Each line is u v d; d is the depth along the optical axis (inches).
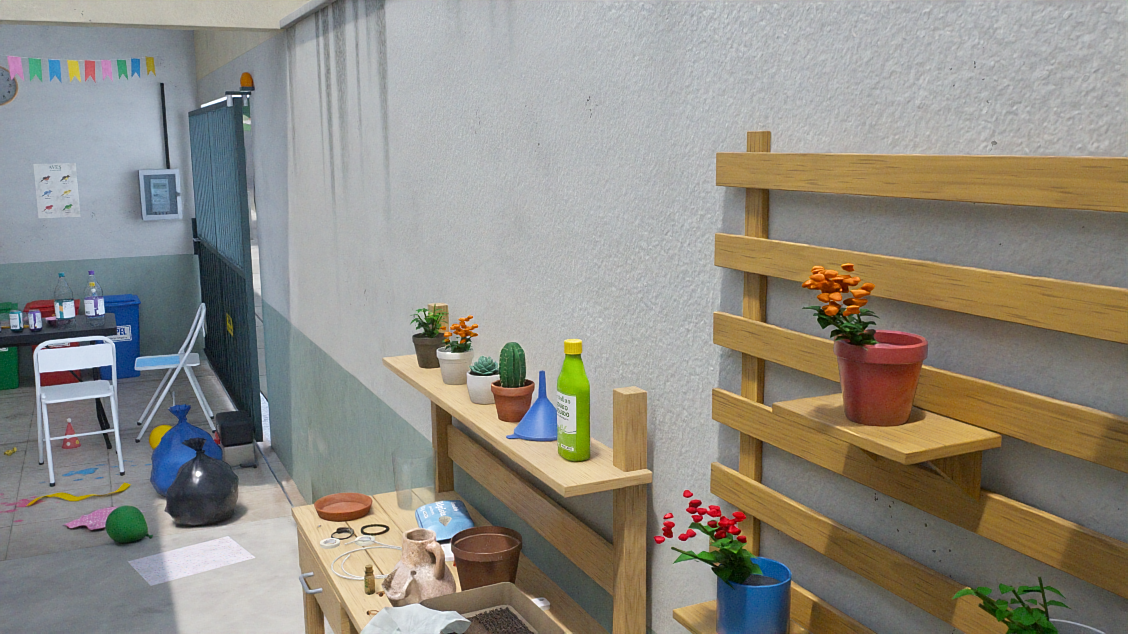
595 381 78.35
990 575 44.24
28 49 300.90
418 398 123.04
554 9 79.42
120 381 305.72
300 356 193.86
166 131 319.14
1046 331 40.57
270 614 153.29
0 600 158.50
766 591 52.16
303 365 191.76
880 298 49.08
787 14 53.63
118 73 290.71
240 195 224.30
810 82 52.42
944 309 44.08
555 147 81.39
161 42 316.01
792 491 56.75
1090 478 39.28
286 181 191.91
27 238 308.73
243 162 223.40
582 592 83.89
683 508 67.81
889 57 47.16
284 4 179.02
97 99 310.90
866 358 42.25
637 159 69.51
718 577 53.82
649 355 70.28
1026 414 40.54
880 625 51.01
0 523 191.06
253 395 232.42
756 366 57.91
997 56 41.60
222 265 271.05
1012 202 40.30
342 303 156.76
